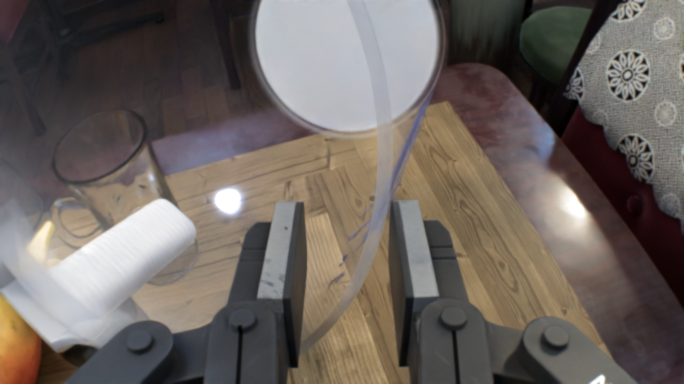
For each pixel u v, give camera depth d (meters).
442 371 0.077
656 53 0.391
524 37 0.993
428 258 0.103
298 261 0.111
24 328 0.325
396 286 0.111
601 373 0.074
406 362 0.104
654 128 0.396
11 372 0.300
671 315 0.351
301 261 0.118
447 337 0.083
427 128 0.514
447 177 0.468
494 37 1.308
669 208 0.387
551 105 0.571
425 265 0.101
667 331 0.343
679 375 0.318
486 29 1.292
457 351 0.080
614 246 0.401
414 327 0.092
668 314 0.352
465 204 0.445
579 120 0.511
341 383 0.349
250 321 0.085
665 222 0.401
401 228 0.112
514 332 0.089
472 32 1.318
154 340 0.083
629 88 0.421
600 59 0.451
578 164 0.466
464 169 0.473
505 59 1.382
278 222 0.115
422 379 0.076
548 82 0.977
